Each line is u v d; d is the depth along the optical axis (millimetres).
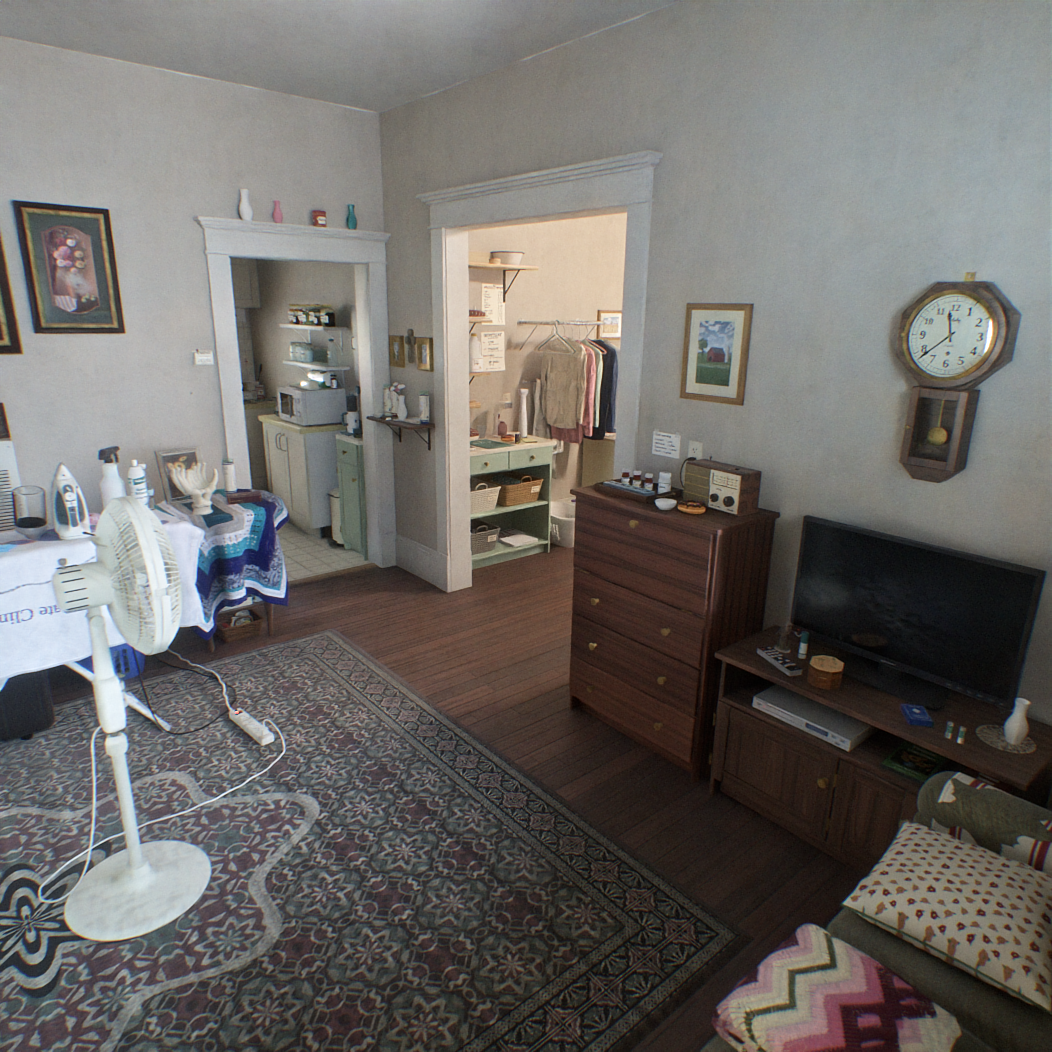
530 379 5689
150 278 3865
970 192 2151
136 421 3980
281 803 2713
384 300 4728
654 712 2949
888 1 2228
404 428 4478
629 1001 1960
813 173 2493
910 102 2230
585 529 3071
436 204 4125
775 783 2559
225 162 3966
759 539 2769
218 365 4168
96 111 3552
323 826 2597
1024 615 2092
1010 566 2098
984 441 2237
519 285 5413
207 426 4224
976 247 2164
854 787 2327
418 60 3489
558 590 4835
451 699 3466
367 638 4088
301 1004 1935
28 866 2389
